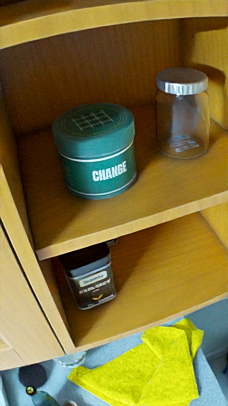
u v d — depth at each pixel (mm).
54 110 561
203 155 460
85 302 547
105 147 367
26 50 480
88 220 388
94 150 366
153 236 671
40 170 478
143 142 503
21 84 513
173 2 237
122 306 556
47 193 435
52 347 482
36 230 385
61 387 927
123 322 532
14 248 334
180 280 581
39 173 472
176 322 1065
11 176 336
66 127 389
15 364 490
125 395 859
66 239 369
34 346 466
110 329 524
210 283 566
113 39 510
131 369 950
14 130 560
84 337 518
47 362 1001
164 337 1016
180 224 687
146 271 607
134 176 429
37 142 542
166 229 681
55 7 259
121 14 234
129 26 502
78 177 399
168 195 404
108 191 408
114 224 378
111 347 1025
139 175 441
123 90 576
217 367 1716
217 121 528
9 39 222
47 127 577
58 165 482
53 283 506
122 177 405
